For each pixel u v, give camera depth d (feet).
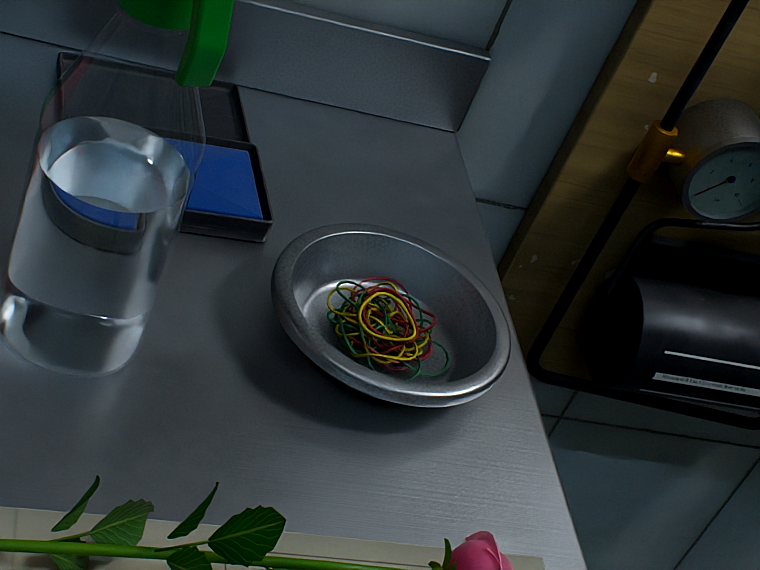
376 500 2.061
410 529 2.040
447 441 2.212
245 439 2.064
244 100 2.779
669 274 3.261
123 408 2.030
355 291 2.362
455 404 2.170
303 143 2.733
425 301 2.432
